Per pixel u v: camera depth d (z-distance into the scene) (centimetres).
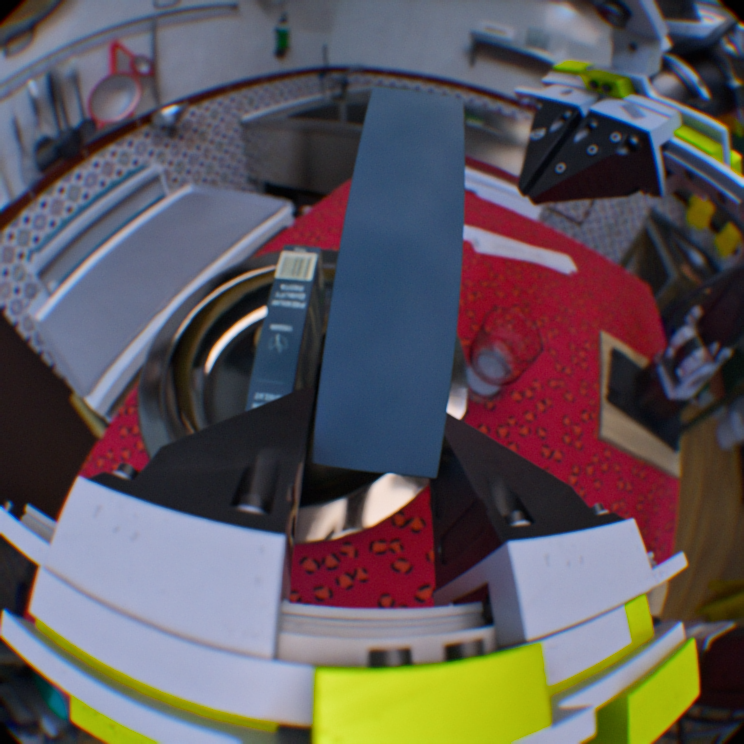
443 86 102.2
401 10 71.6
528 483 7.2
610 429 39.0
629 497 34.7
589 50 52.7
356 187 8.6
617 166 8.8
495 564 5.1
